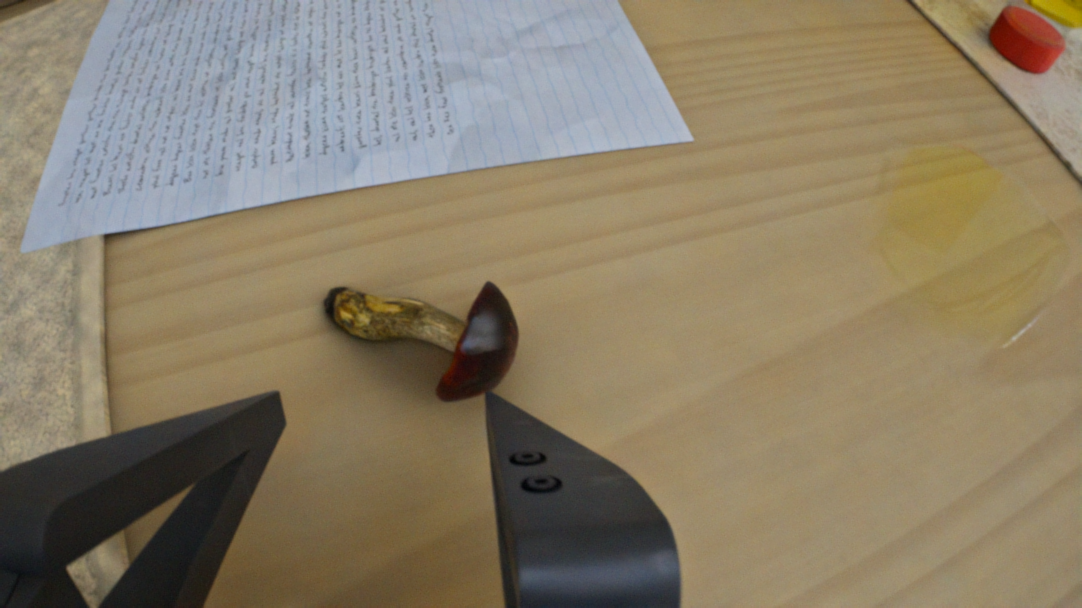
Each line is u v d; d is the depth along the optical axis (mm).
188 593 101
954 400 187
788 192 230
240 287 200
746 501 170
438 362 189
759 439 180
